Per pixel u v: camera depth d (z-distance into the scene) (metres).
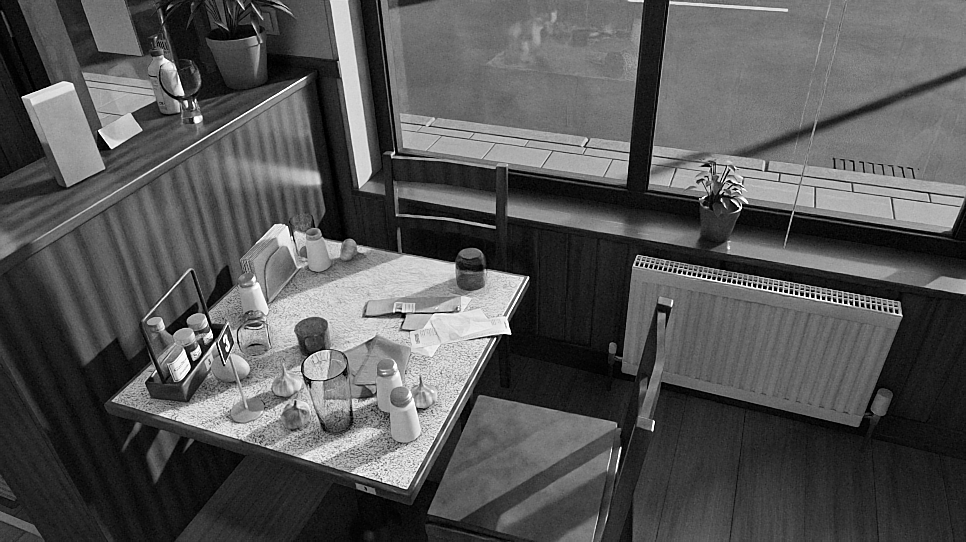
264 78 2.123
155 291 1.771
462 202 2.362
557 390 2.463
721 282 2.016
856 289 1.997
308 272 1.807
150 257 1.735
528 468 1.618
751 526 1.998
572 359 2.527
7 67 2.790
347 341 1.579
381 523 1.967
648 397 1.259
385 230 2.537
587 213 2.278
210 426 1.382
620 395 2.434
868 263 2.002
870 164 4.004
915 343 2.022
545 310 2.467
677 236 2.149
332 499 2.101
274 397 1.442
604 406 2.394
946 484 2.093
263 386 1.469
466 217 2.369
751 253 2.061
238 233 2.028
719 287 2.022
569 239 2.265
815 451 2.209
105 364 1.666
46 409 1.538
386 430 1.359
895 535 1.961
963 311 1.918
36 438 1.581
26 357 1.469
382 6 2.265
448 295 1.708
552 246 2.304
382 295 1.716
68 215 1.505
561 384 2.487
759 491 2.094
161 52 1.878
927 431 2.151
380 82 2.393
